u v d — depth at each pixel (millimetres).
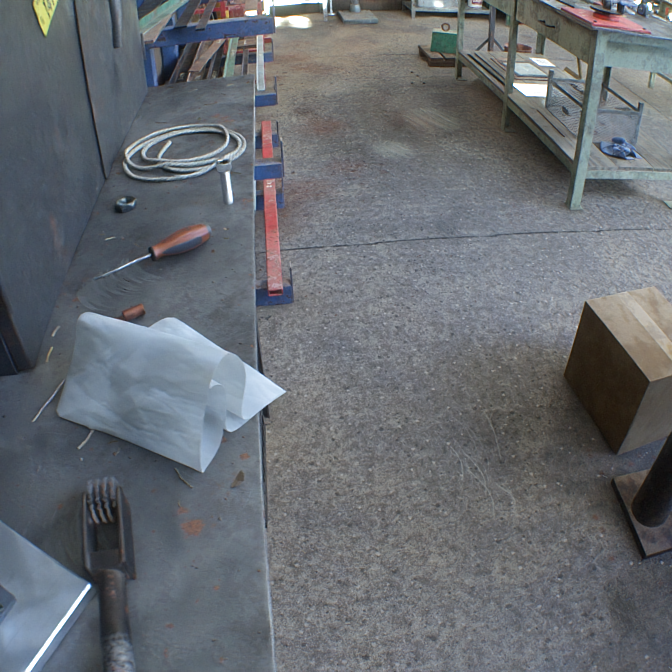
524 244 2404
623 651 1157
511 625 1245
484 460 1614
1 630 327
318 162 2977
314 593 1332
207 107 1042
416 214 2577
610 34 2080
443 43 4247
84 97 716
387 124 3352
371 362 1910
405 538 1442
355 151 3070
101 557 368
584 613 1248
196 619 361
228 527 417
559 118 2896
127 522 401
